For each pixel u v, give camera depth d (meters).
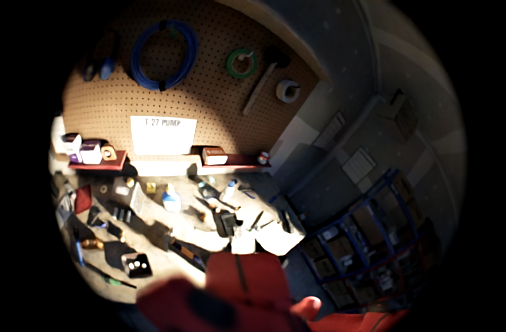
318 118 0.900
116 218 0.256
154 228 0.375
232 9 0.162
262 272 0.101
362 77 0.689
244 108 0.491
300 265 1.409
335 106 0.873
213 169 0.788
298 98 0.620
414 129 0.473
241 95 0.472
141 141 0.362
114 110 0.194
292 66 0.442
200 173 0.753
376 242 0.976
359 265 1.067
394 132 0.689
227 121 0.543
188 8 0.100
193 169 0.694
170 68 0.247
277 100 0.575
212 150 0.581
